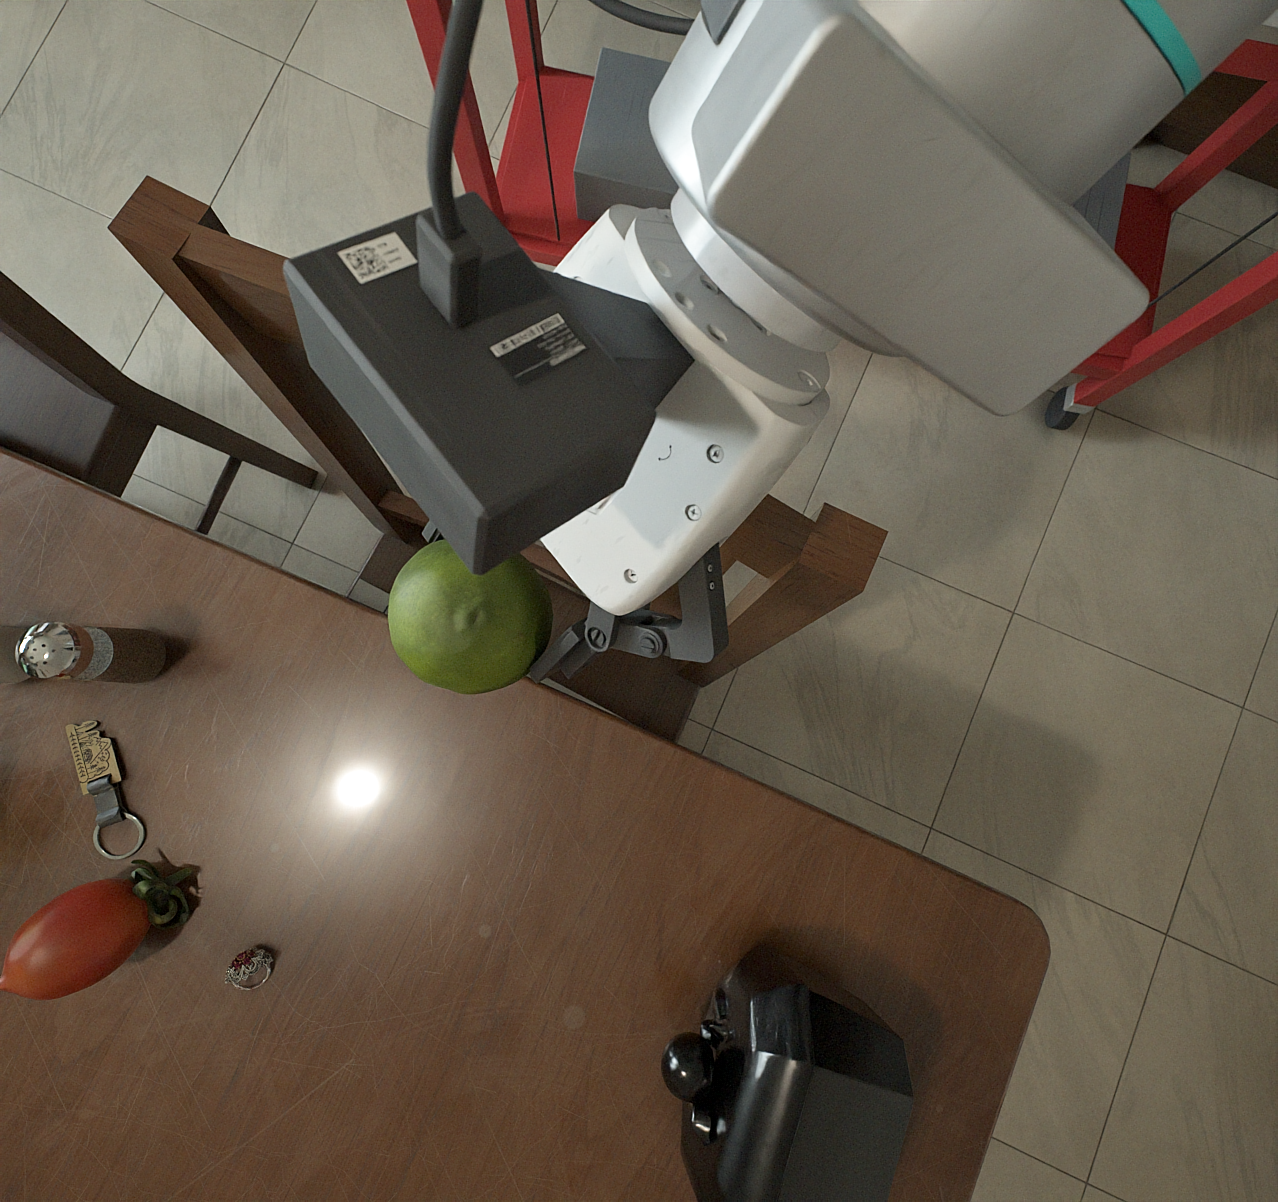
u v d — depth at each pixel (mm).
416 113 1375
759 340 212
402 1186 462
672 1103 468
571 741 494
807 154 131
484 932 479
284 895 481
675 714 798
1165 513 1297
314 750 492
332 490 1290
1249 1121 1182
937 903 483
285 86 1378
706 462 215
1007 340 161
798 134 129
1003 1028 475
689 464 218
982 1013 476
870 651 1265
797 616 423
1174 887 1223
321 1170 462
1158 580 1283
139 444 892
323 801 488
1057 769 1243
